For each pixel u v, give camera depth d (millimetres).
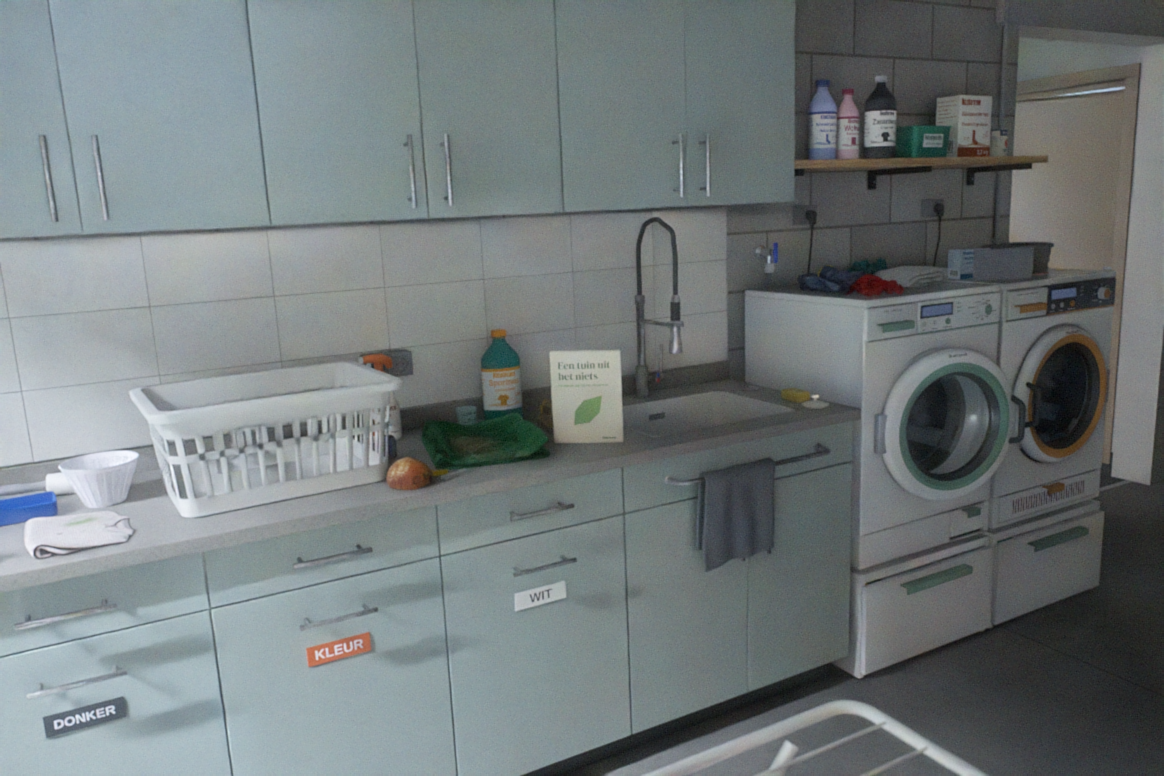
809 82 3161
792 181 2758
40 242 2128
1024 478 3132
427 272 2594
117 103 1869
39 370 2167
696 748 2563
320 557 1964
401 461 2074
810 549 2681
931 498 2797
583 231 2817
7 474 2161
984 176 3667
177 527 1871
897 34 3324
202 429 1884
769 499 2478
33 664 1725
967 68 3525
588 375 2362
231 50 1956
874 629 2839
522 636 2244
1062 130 5186
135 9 1858
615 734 2433
